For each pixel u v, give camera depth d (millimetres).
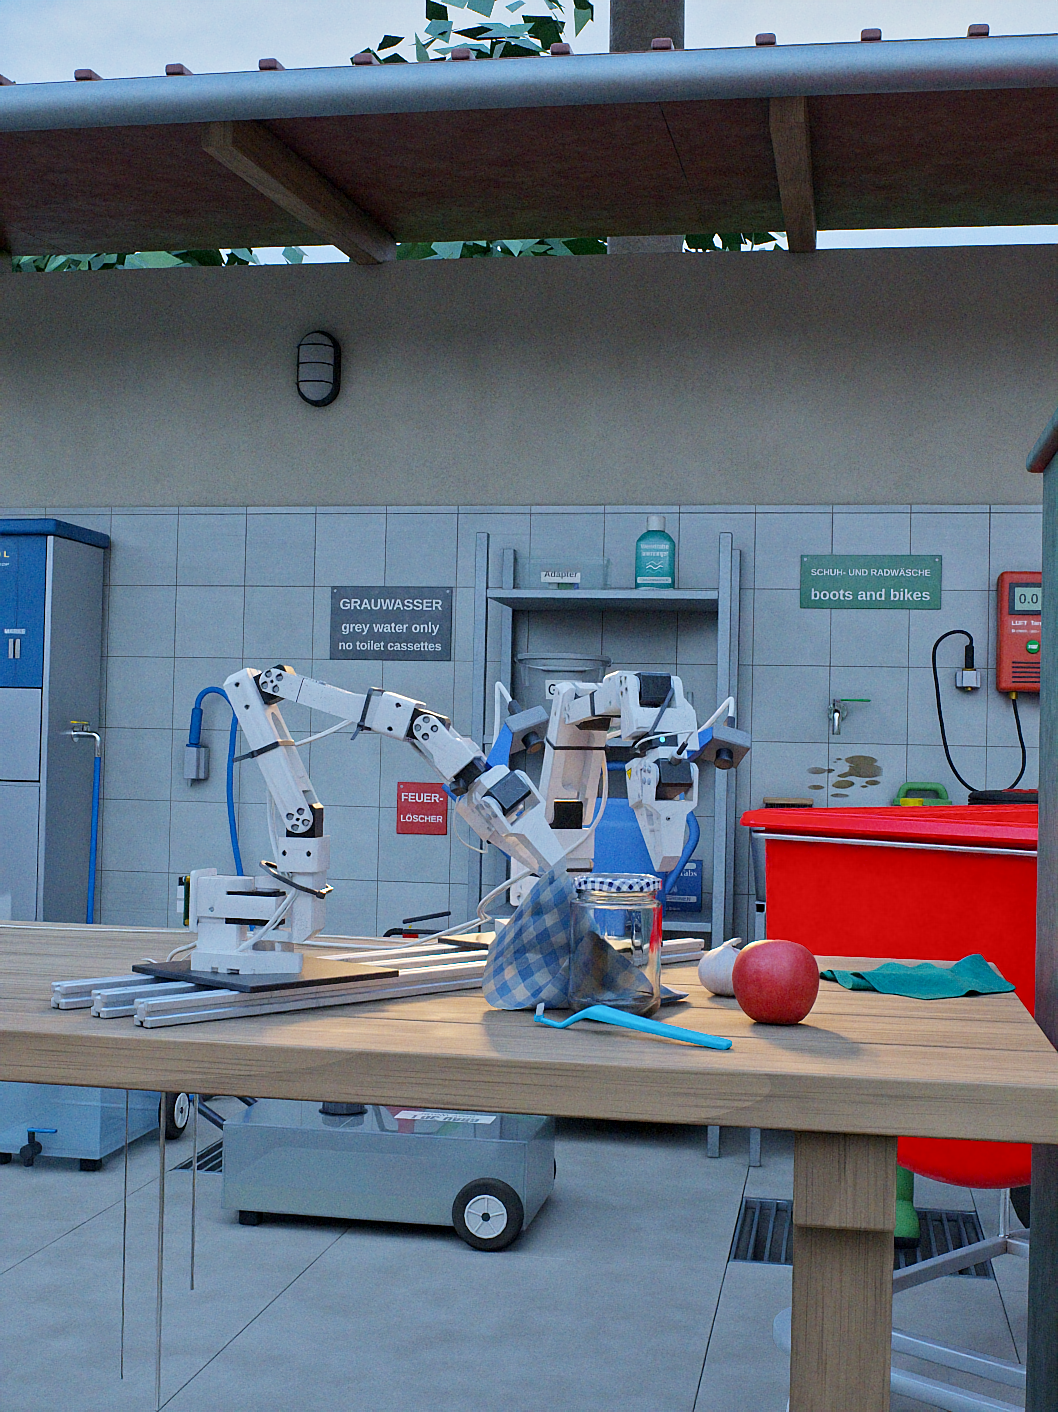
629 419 4654
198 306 4880
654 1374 2707
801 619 4552
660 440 4638
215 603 4839
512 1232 3333
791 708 4550
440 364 4751
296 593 4798
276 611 4807
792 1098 1181
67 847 4661
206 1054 1256
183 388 4881
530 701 4405
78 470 4931
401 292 4776
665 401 4638
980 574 4474
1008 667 4349
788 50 3250
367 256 4686
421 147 3968
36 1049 1279
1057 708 1667
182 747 4846
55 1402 2530
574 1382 2666
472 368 4735
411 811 4720
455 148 3974
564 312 4693
